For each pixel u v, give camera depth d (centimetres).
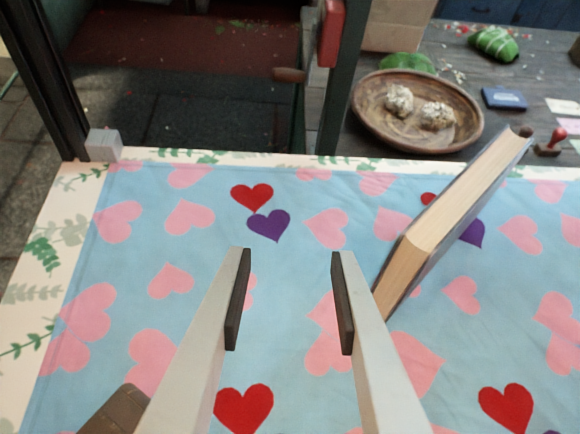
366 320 8.0
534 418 43.9
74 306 46.7
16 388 41.0
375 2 110.2
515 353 48.2
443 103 107.1
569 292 54.2
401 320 49.4
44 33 46.8
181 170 61.0
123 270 50.0
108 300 47.5
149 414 5.7
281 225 56.5
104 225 53.7
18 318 45.3
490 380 46.0
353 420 42.1
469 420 43.1
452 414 43.3
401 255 38.9
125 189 57.8
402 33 118.5
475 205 39.4
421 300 51.3
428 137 99.3
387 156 95.0
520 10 267.8
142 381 42.5
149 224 54.5
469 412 43.6
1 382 41.2
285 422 41.4
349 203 60.1
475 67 122.9
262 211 57.6
